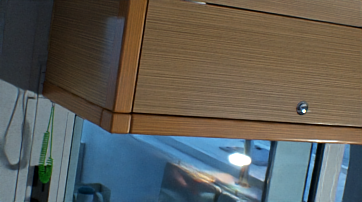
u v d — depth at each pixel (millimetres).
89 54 1296
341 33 1402
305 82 1380
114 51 1198
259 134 1344
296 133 1387
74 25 1368
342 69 1420
